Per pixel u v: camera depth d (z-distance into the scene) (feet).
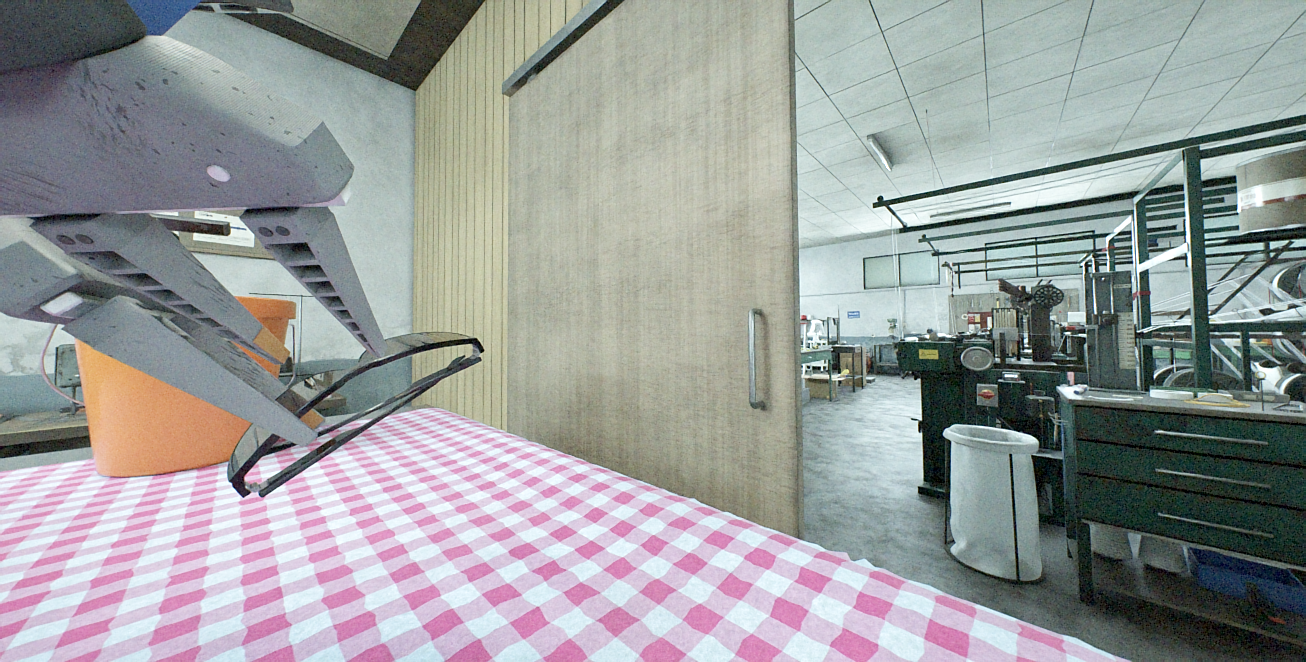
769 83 2.745
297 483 1.797
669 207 3.352
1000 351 7.606
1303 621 4.226
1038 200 23.579
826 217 26.854
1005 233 27.154
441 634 0.892
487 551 1.229
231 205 0.458
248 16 6.642
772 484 2.671
